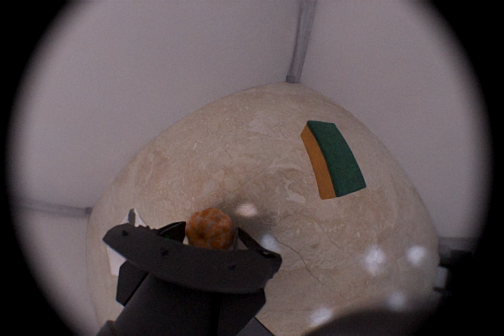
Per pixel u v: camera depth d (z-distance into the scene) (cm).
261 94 29.5
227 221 9.4
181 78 17.4
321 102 26.8
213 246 7.0
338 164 10.5
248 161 17.2
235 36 13.9
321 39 13.8
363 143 17.1
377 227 7.6
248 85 31.7
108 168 15.4
